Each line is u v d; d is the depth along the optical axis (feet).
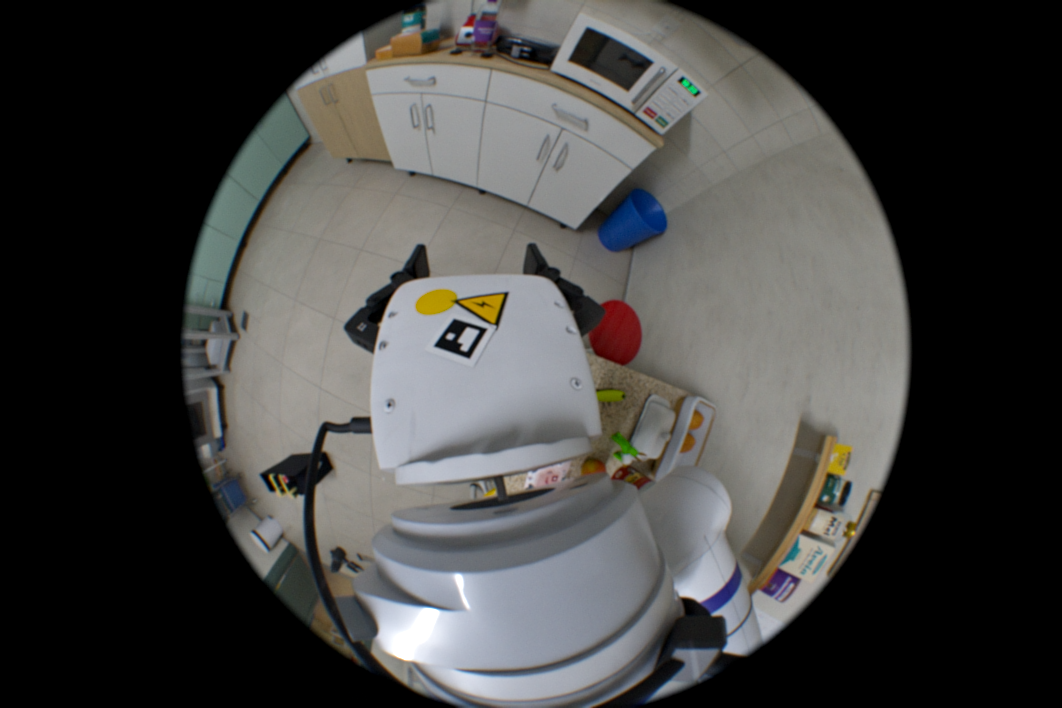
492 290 0.309
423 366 0.199
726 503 0.349
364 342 0.257
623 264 4.568
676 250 3.134
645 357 3.320
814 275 0.794
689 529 0.319
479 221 3.433
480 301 0.281
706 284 2.392
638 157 1.660
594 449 1.422
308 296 2.204
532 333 0.265
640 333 2.828
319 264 2.259
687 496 0.408
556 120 1.452
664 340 3.004
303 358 2.193
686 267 2.840
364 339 0.256
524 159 2.195
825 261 0.620
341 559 1.602
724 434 1.608
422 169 2.471
